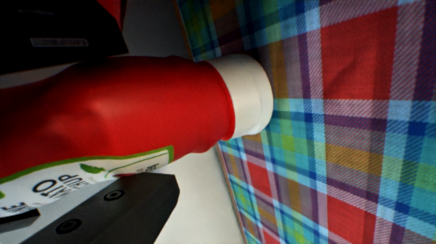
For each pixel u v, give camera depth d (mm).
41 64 56
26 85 78
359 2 65
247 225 246
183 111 90
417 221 81
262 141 144
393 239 93
